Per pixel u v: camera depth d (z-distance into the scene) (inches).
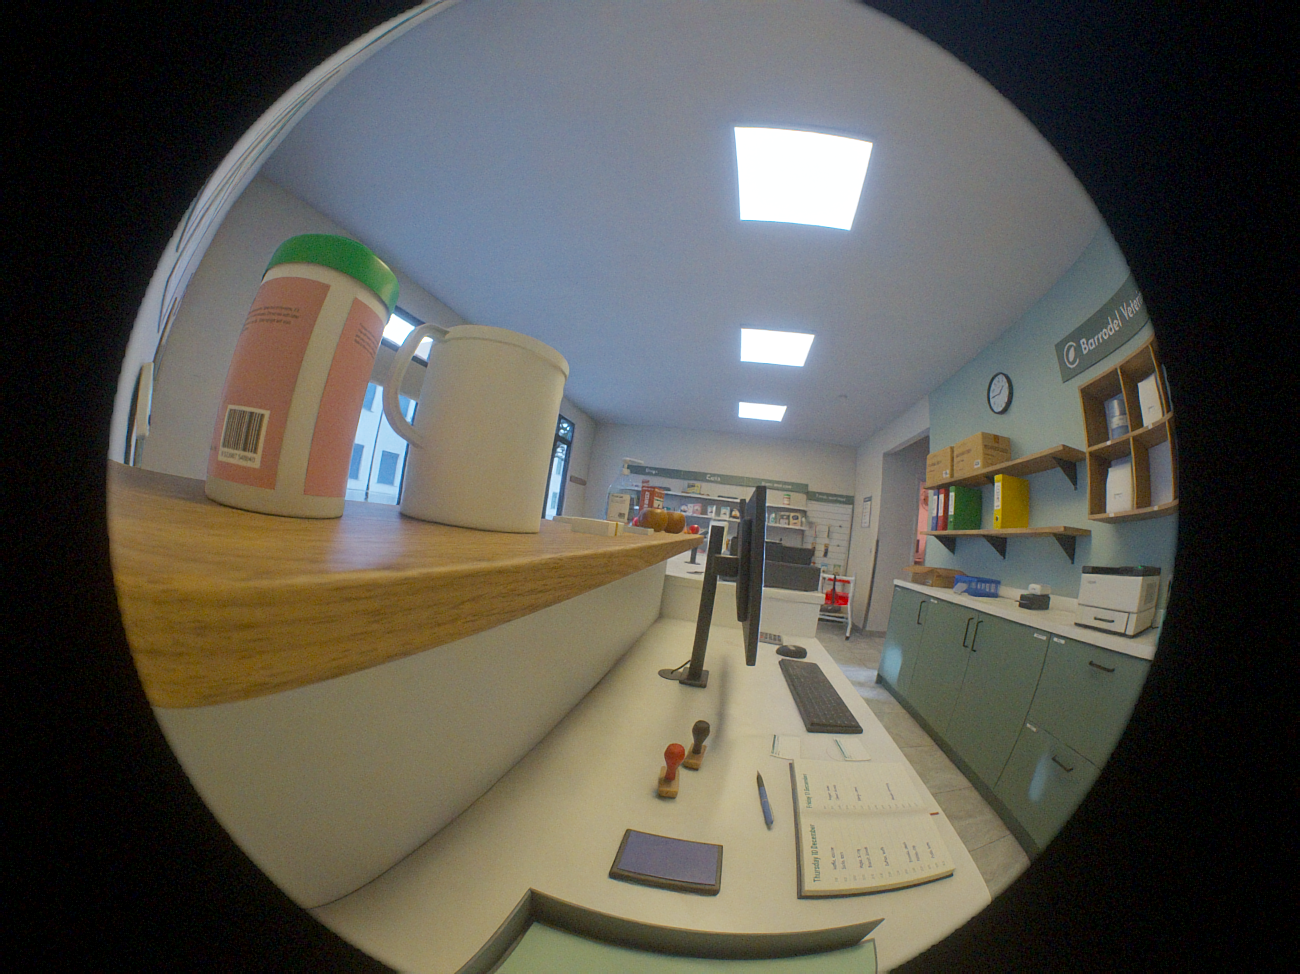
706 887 9.34
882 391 124.92
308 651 2.80
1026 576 54.37
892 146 32.02
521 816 13.01
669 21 19.48
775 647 46.81
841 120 31.27
